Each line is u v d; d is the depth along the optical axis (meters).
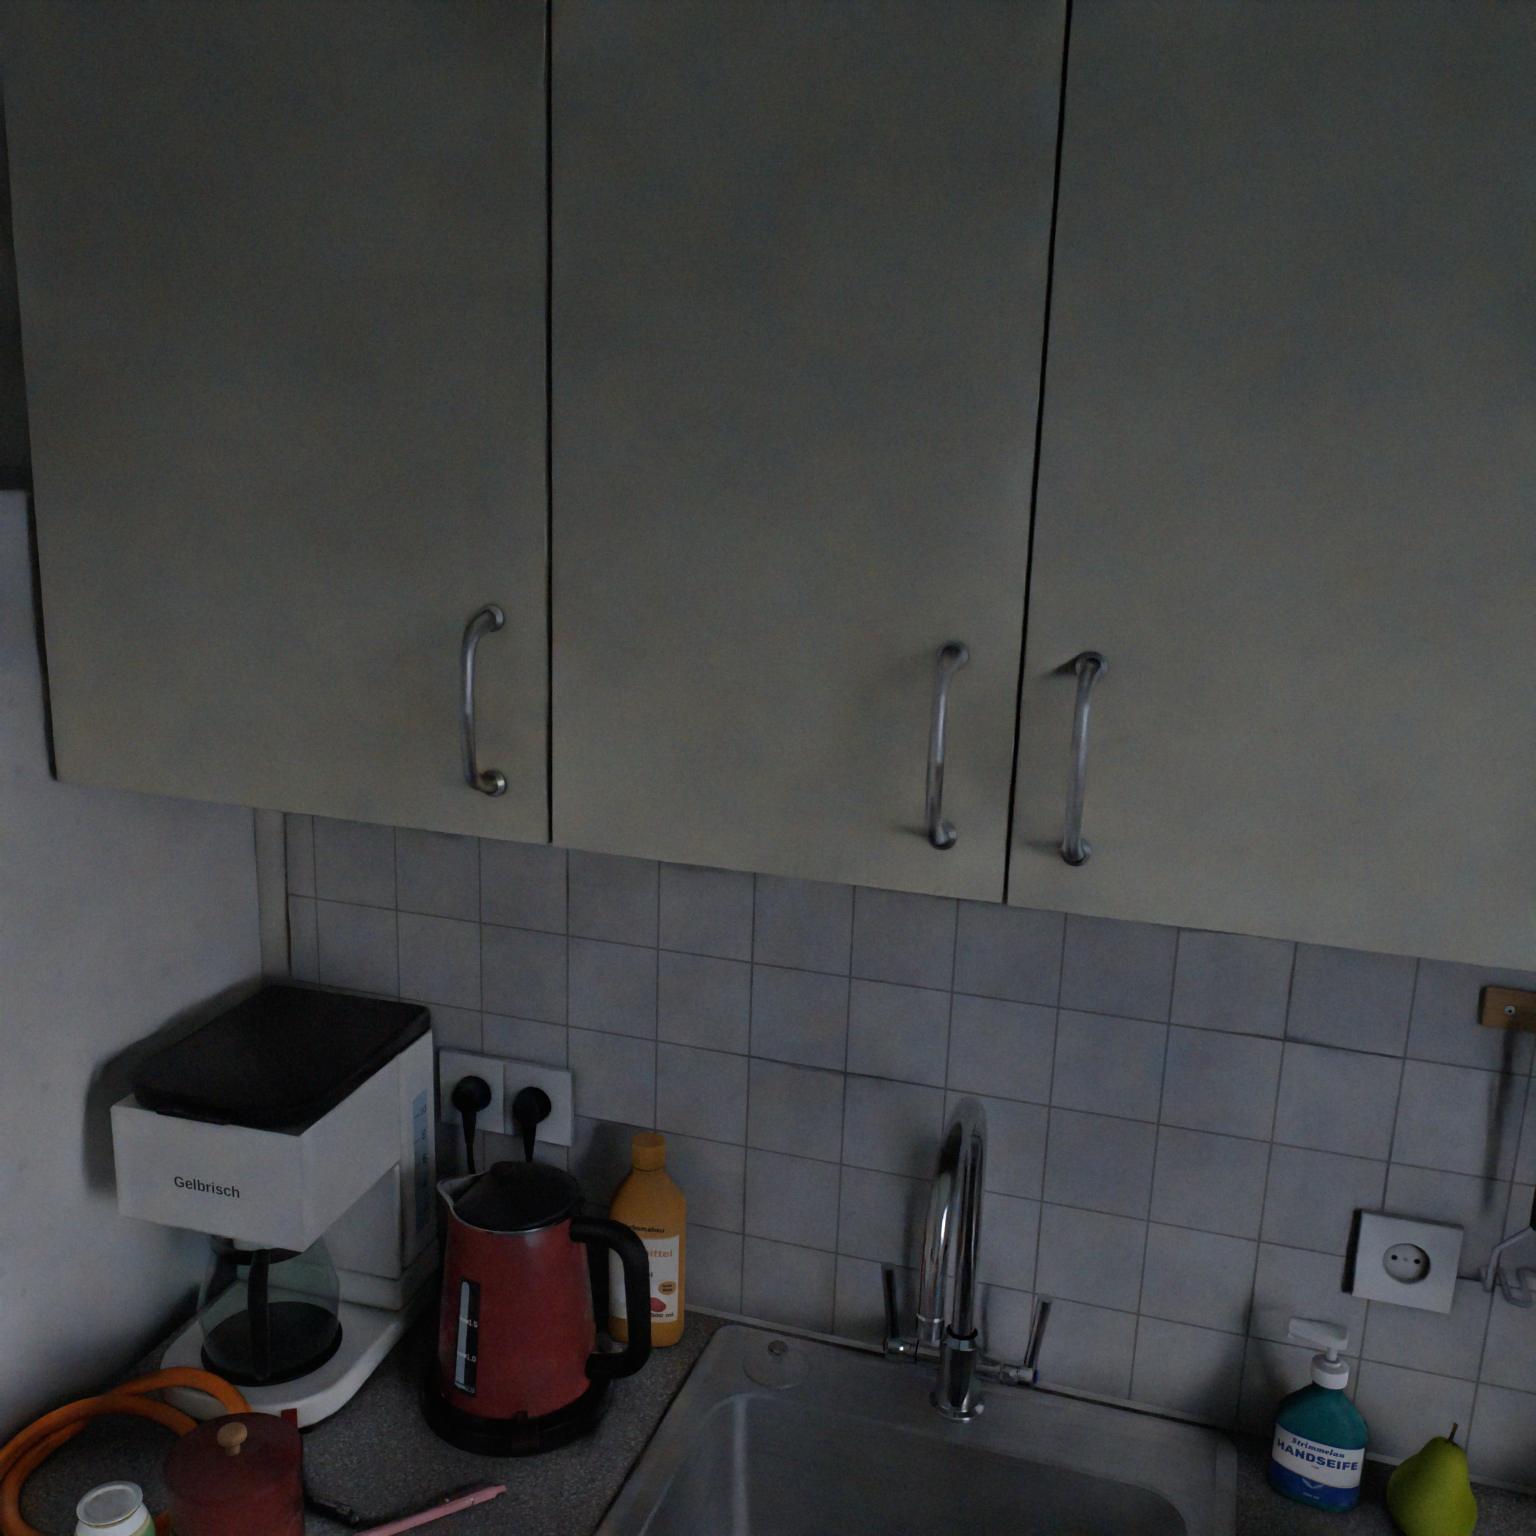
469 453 1.090
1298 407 0.911
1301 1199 1.347
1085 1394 1.453
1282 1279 1.368
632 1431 1.385
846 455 1.004
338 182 1.076
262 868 1.639
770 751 1.067
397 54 1.041
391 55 1.043
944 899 1.391
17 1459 1.296
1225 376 0.920
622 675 1.090
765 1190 1.518
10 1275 1.312
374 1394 1.424
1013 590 0.989
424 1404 1.386
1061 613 0.982
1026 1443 1.382
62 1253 1.372
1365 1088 1.307
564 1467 1.335
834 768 1.055
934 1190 1.198
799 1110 1.486
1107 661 0.980
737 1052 1.493
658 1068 1.526
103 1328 1.436
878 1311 1.507
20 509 1.236
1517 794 0.920
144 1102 1.306
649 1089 1.534
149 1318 1.500
